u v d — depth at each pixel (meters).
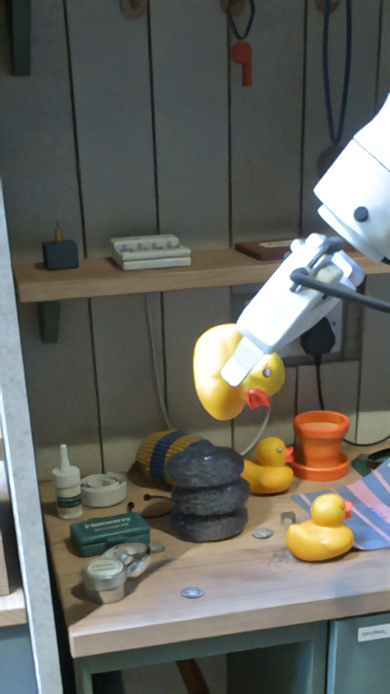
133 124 1.157
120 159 1.173
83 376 1.293
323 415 1.353
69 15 1.088
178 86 1.148
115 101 1.141
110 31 1.105
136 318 1.272
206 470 1.128
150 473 1.301
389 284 1.329
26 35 1.020
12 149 1.140
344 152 0.700
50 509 1.270
